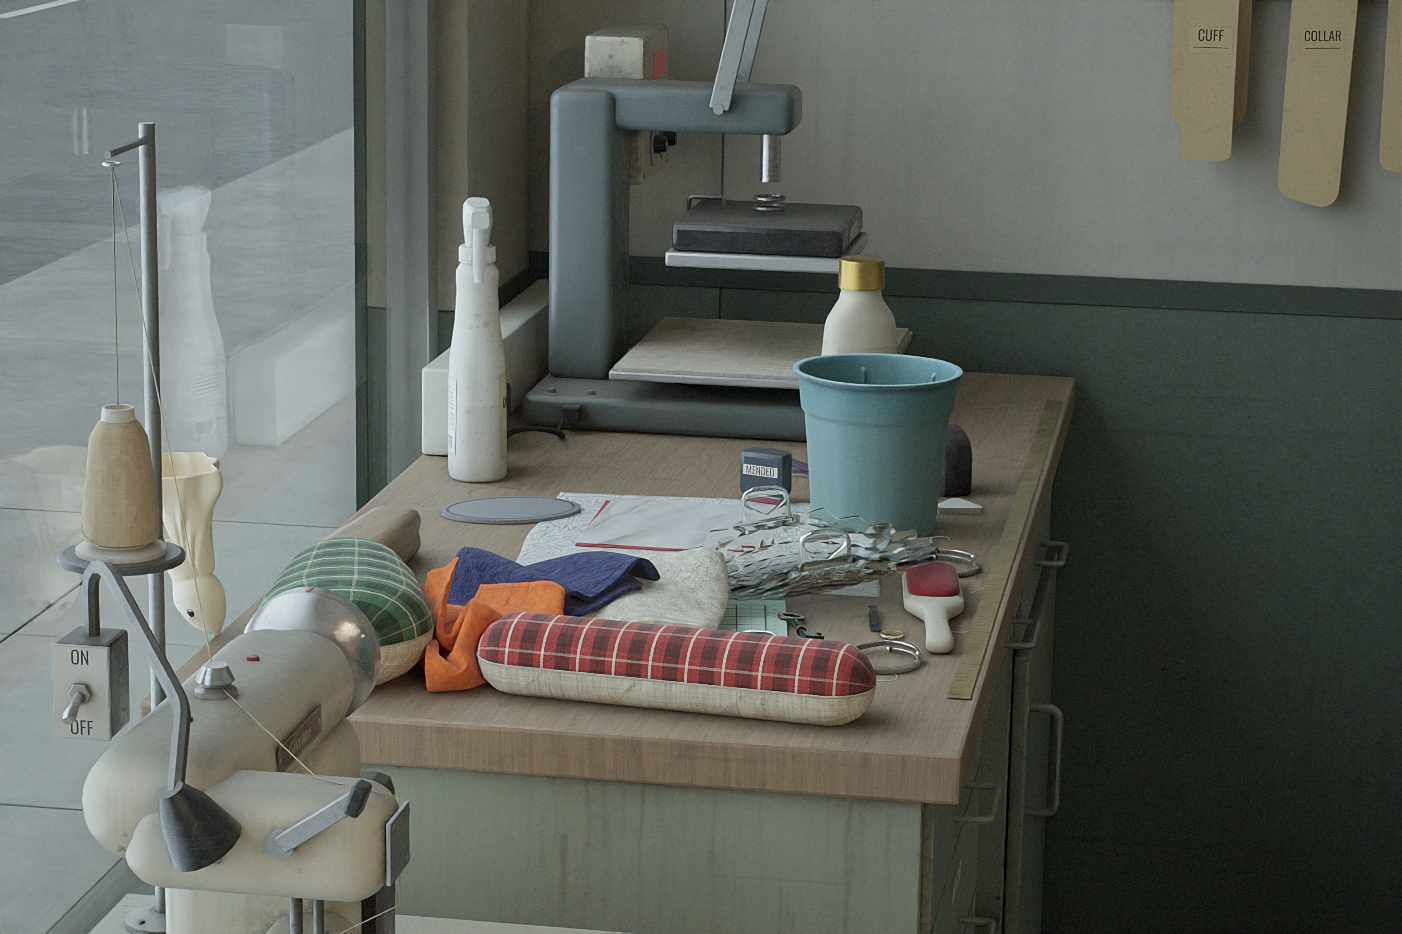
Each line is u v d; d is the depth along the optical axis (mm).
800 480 3410
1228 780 4062
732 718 2609
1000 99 3925
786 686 2577
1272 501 3976
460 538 3152
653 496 3327
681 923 2601
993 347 3993
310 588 2343
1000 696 3526
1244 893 4090
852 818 2558
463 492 3334
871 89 3949
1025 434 3644
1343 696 4014
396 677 2702
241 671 2186
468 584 2869
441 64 3703
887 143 3960
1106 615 4042
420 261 3711
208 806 1967
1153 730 4064
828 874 2571
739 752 2551
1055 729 3592
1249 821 4069
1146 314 3952
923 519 3172
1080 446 4001
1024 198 3946
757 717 2602
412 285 3719
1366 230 3886
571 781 2591
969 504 3293
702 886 2591
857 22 3934
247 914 2259
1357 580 3980
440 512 3251
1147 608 4031
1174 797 4078
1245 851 4078
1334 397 3936
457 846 2619
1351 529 3967
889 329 3356
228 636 2811
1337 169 3841
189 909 2266
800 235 3585
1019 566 3097
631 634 2625
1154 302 3945
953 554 3098
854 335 3336
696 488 3368
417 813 2619
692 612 2803
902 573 3053
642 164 3754
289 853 1981
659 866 2594
